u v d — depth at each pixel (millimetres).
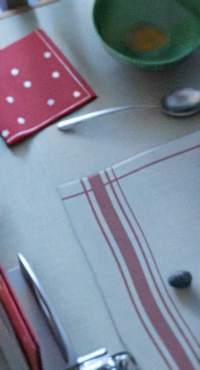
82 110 1185
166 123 1177
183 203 1122
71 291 1068
